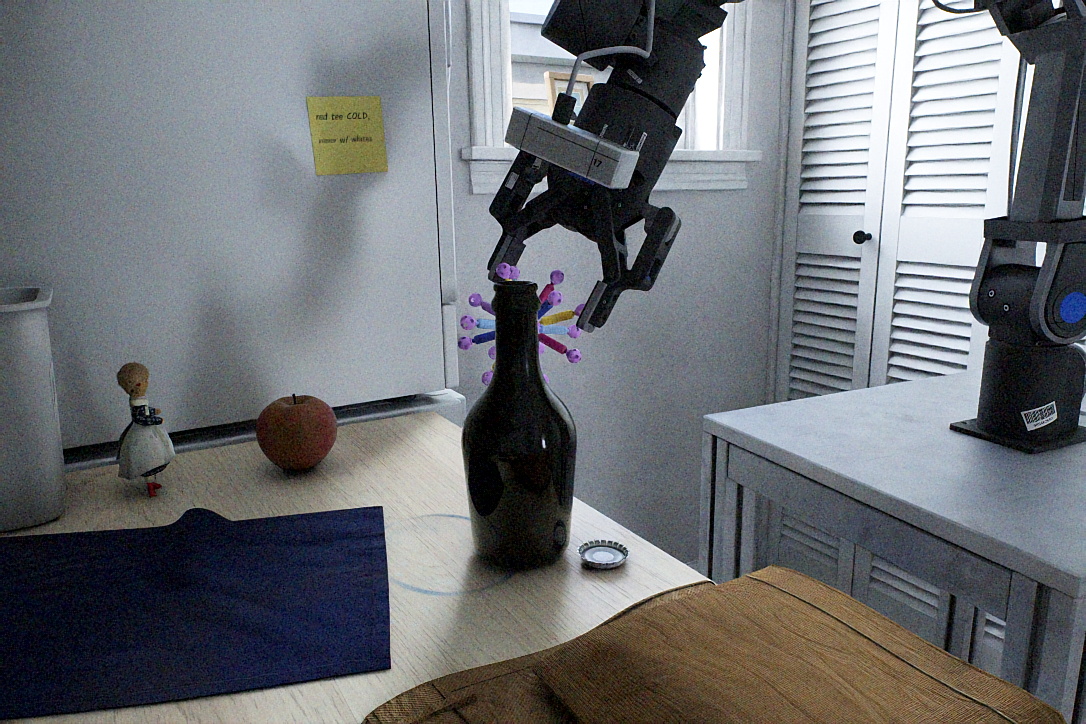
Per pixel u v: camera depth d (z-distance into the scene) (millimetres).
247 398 785
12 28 634
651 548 533
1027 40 636
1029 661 488
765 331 2086
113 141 685
